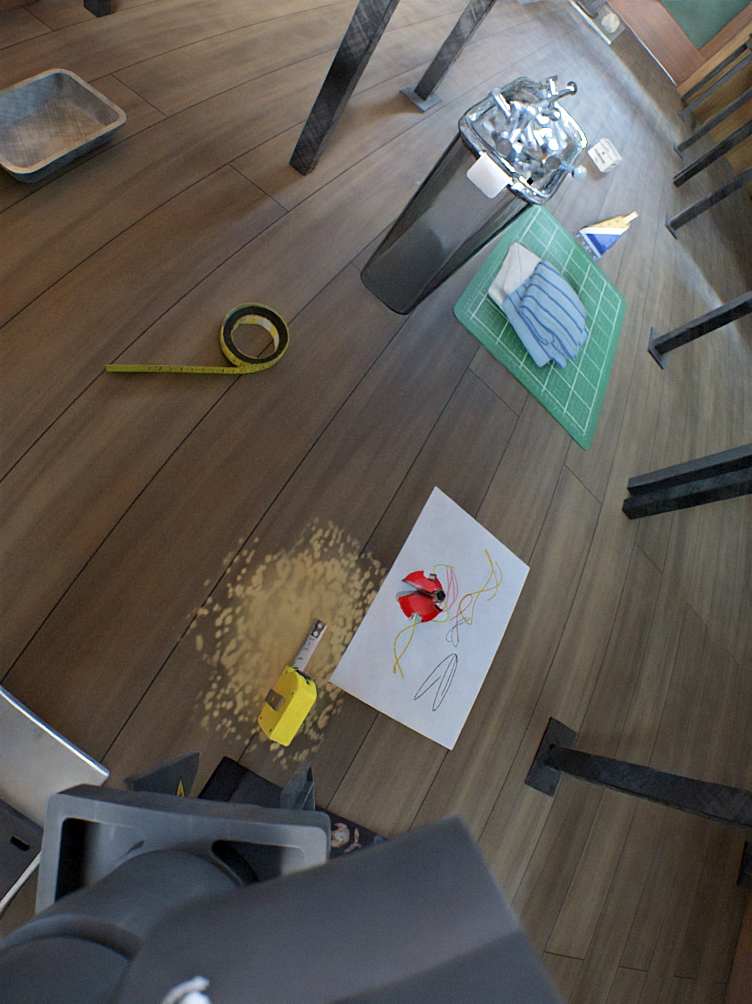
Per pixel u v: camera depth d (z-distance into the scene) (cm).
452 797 44.1
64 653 31.6
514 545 55.3
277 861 13.4
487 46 91.8
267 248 48.4
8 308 34.4
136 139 43.5
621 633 62.2
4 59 37.7
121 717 32.5
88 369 37.0
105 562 34.7
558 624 56.2
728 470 55.5
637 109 141.6
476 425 56.6
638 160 120.6
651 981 52.0
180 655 35.9
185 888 10.3
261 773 36.4
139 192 42.5
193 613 37.2
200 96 48.8
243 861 13.2
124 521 36.1
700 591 76.3
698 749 67.4
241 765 35.5
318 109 44.5
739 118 196.4
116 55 44.4
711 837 65.4
